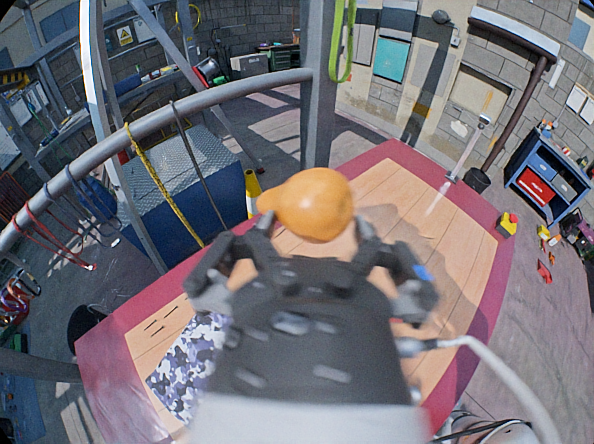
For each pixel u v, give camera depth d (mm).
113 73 1680
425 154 2034
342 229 160
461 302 383
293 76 493
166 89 2543
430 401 258
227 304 88
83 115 1032
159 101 2600
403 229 519
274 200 177
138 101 2317
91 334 300
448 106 1482
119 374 261
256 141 2099
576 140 853
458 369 289
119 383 248
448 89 1372
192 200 1008
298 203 141
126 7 569
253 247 115
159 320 358
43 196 202
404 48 1402
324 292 90
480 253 465
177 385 267
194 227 1137
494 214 567
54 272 1011
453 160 1773
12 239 148
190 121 2618
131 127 308
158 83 1259
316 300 55
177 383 270
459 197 613
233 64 2802
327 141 770
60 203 1622
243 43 2808
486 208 585
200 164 1048
